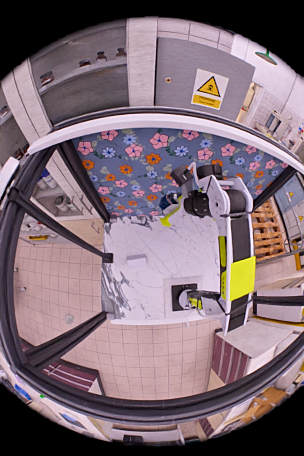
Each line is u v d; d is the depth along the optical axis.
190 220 0.806
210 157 0.385
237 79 0.178
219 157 0.379
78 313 1.329
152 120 0.169
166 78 0.244
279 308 0.878
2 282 0.096
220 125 0.180
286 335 0.486
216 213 0.220
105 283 0.663
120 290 0.654
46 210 0.708
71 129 0.167
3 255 0.109
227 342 0.889
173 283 0.660
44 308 1.282
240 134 0.176
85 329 0.337
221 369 0.772
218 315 0.203
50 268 1.505
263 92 0.978
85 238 1.315
